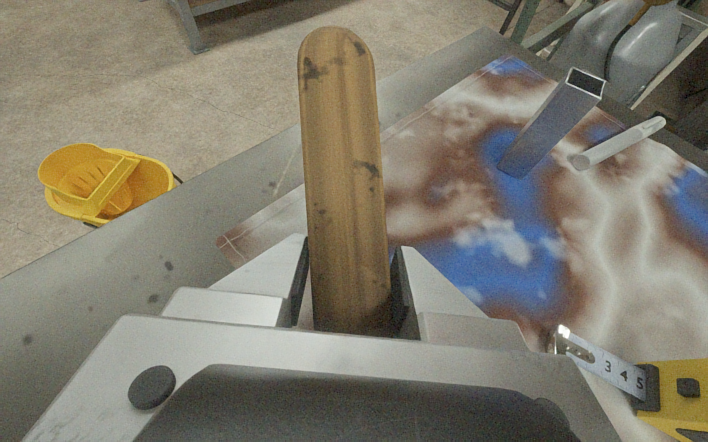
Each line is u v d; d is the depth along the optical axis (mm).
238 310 72
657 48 496
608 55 507
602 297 219
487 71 354
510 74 356
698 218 271
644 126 301
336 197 98
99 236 201
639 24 488
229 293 76
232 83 1561
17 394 154
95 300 181
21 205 1095
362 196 100
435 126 294
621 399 185
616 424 178
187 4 1473
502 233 238
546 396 53
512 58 375
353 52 102
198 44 1635
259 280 86
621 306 217
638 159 303
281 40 1806
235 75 1596
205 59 1635
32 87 1391
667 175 296
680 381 163
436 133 289
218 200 226
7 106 1318
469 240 231
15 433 147
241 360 50
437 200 248
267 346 53
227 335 54
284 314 74
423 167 265
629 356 199
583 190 273
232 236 211
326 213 97
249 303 74
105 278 188
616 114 341
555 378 56
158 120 1375
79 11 1726
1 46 1506
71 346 168
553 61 612
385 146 273
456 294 93
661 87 2028
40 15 1667
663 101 1942
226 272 199
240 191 232
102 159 947
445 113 306
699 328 216
